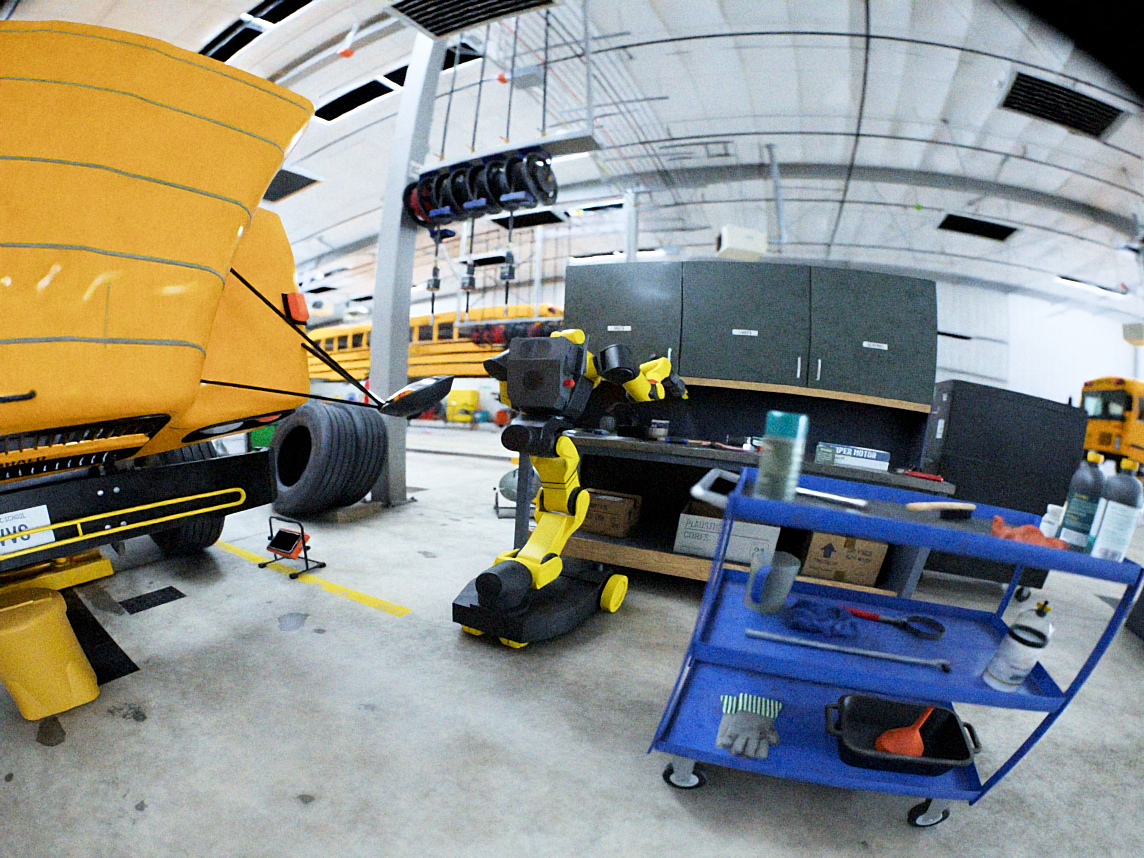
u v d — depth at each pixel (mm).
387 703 1248
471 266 2661
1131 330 3176
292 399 1539
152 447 1285
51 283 554
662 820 803
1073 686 392
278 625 1663
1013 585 726
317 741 1042
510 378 1519
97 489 1181
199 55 516
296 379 1544
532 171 2275
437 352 12217
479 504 3873
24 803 523
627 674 1448
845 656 731
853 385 1736
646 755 1042
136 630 1465
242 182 885
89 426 812
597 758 1039
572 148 2223
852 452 1631
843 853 597
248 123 809
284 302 1466
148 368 844
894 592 1554
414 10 1370
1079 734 656
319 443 2913
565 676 1438
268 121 867
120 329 747
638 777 959
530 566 1672
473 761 1022
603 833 775
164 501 1374
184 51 464
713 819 788
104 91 371
